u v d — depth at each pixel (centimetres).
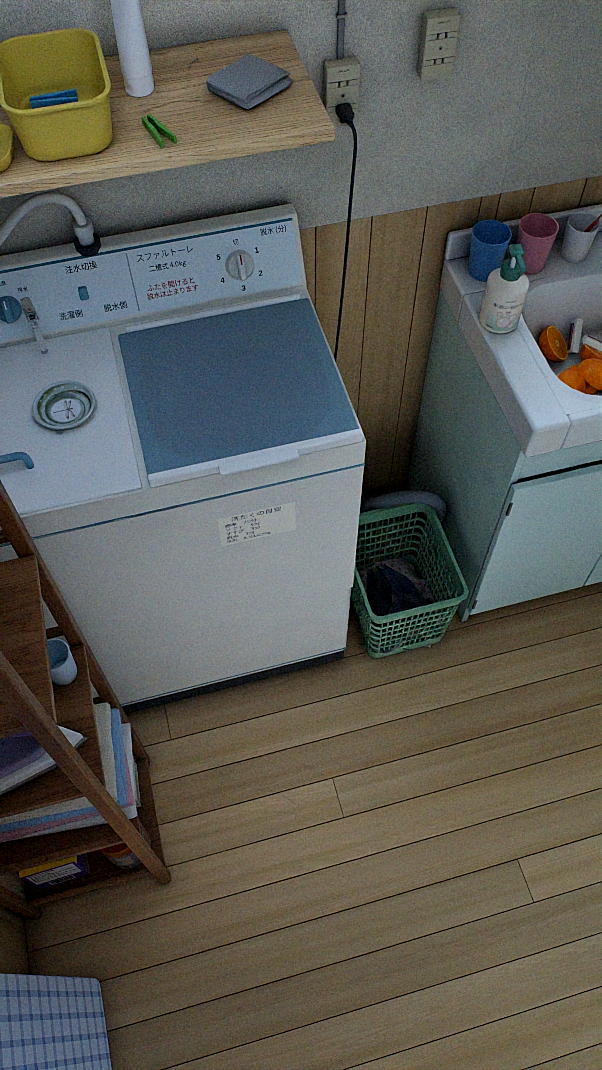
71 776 109.0
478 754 191.5
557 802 185.8
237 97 108.1
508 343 151.5
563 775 188.9
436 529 194.3
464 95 136.1
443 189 150.7
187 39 117.4
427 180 148.2
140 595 150.3
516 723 195.3
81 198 133.4
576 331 164.4
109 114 101.8
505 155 148.1
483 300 150.2
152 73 113.8
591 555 191.1
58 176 102.5
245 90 108.0
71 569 137.5
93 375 136.0
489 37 128.9
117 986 167.2
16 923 167.8
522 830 182.7
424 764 190.4
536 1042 161.9
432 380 188.3
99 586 144.2
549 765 190.1
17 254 136.0
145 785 182.1
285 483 133.4
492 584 189.8
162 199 137.4
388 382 191.6
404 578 207.4
